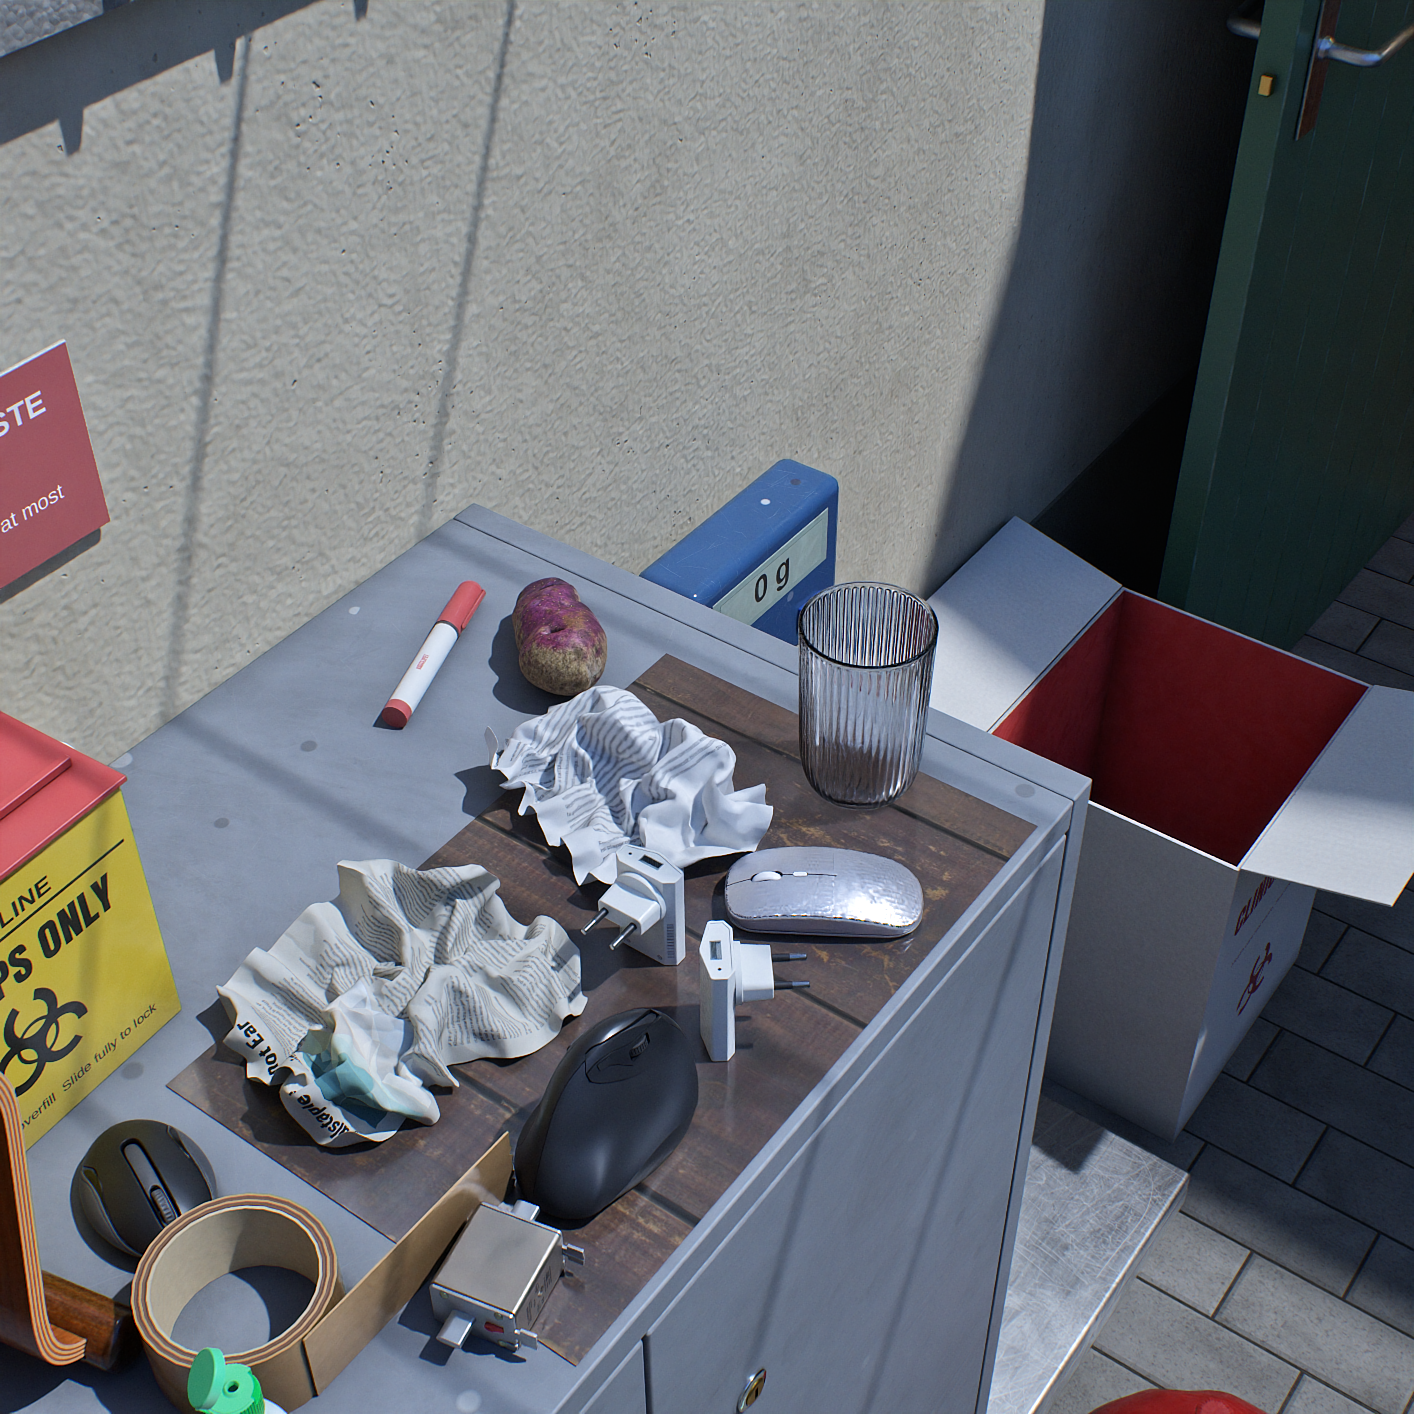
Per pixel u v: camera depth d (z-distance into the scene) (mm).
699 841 1163
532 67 1307
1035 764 1221
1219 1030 2183
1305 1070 2296
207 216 1126
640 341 1540
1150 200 2297
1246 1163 2203
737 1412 1124
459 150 1280
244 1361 869
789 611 1736
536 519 1518
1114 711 2377
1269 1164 2199
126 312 1105
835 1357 1246
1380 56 1940
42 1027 986
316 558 1323
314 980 1086
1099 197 2170
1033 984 1284
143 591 1202
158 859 1167
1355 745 2052
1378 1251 2114
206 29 1073
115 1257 964
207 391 1180
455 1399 906
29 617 1135
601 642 1256
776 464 1734
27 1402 907
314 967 1086
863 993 1084
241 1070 1048
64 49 1004
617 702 1182
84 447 1109
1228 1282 2089
